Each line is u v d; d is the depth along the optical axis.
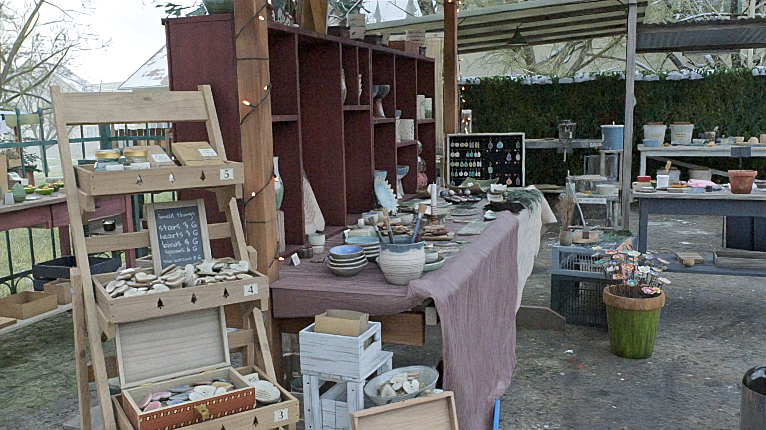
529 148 9.693
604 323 4.094
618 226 7.426
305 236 2.470
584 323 4.148
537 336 3.988
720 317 4.258
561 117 9.572
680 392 3.181
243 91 1.920
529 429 2.854
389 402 1.748
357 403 1.774
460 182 4.071
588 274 4.086
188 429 1.471
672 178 8.440
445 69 4.081
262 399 1.630
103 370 1.600
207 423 1.491
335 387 1.923
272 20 2.298
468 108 9.812
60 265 4.501
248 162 1.950
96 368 1.595
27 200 3.738
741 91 8.689
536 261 5.875
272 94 2.404
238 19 1.890
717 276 5.242
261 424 1.558
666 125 9.189
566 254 4.469
